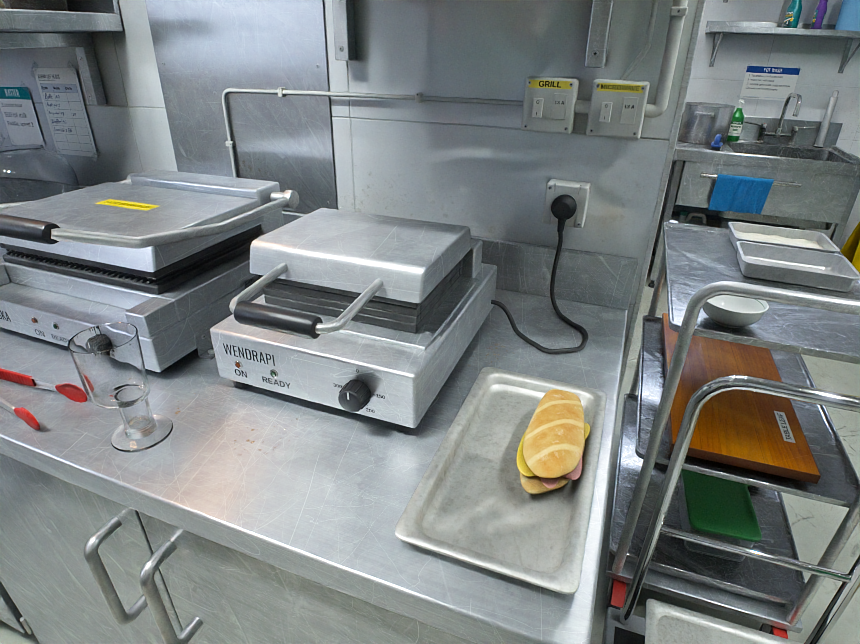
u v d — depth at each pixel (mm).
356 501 555
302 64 1003
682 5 735
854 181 2645
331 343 656
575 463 554
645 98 798
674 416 1235
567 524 525
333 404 662
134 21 1101
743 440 1160
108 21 1079
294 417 679
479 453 623
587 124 846
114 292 780
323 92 1003
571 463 550
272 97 1058
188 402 703
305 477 585
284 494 562
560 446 558
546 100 850
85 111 1257
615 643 1140
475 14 861
